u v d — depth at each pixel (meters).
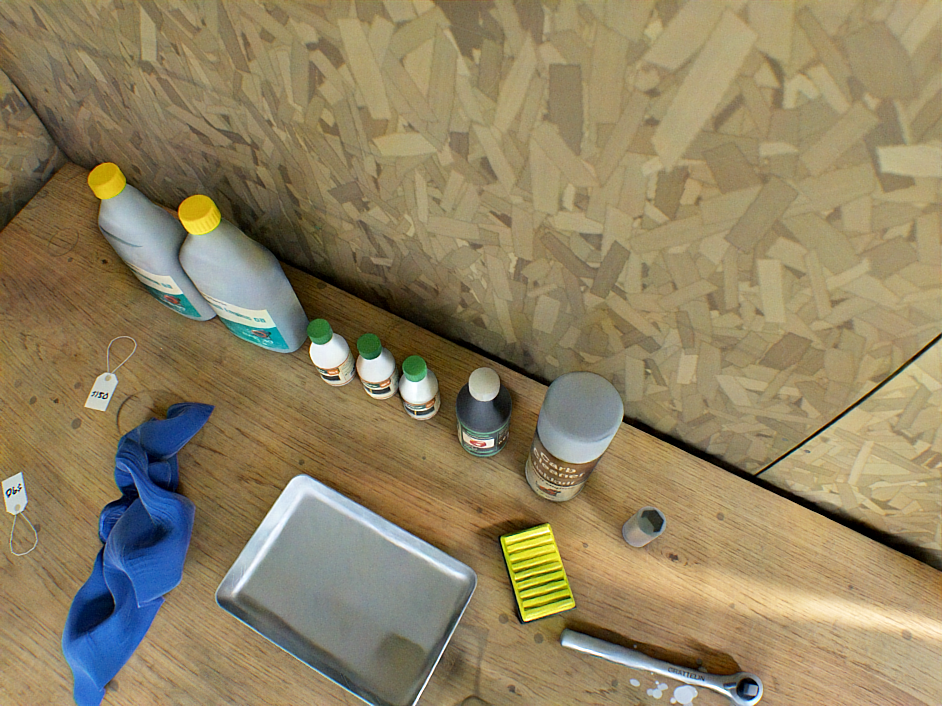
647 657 0.555
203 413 0.683
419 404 0.637
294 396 0.699
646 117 0.366
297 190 0.655
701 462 0.656
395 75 0.441
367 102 0.480
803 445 0.574
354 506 0.616
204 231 0.549
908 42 0.251
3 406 0.695
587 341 0.614
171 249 0.630
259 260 0.594
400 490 0.645
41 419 0.687
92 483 0.651
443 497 0.641
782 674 0.553
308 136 0.560
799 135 0.323
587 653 0.560
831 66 0.280
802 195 0.354
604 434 0.467
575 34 0.343
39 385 0.708
